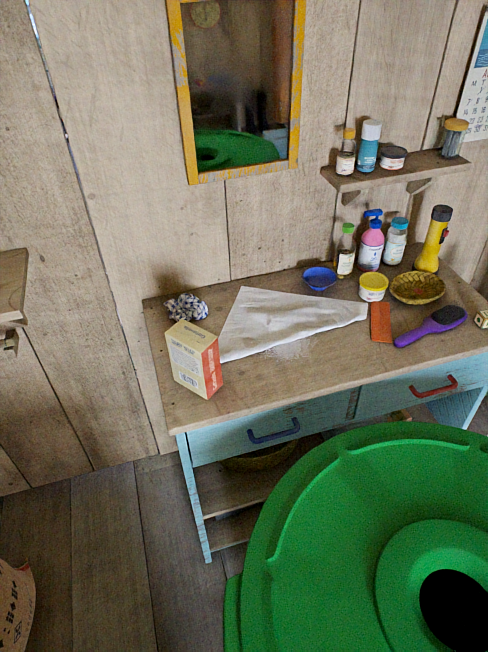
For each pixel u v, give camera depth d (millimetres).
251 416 1048
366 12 984
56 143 976
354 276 1352
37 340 1301
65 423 1565
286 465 1454
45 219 1078
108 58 903
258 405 1014
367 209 1336
